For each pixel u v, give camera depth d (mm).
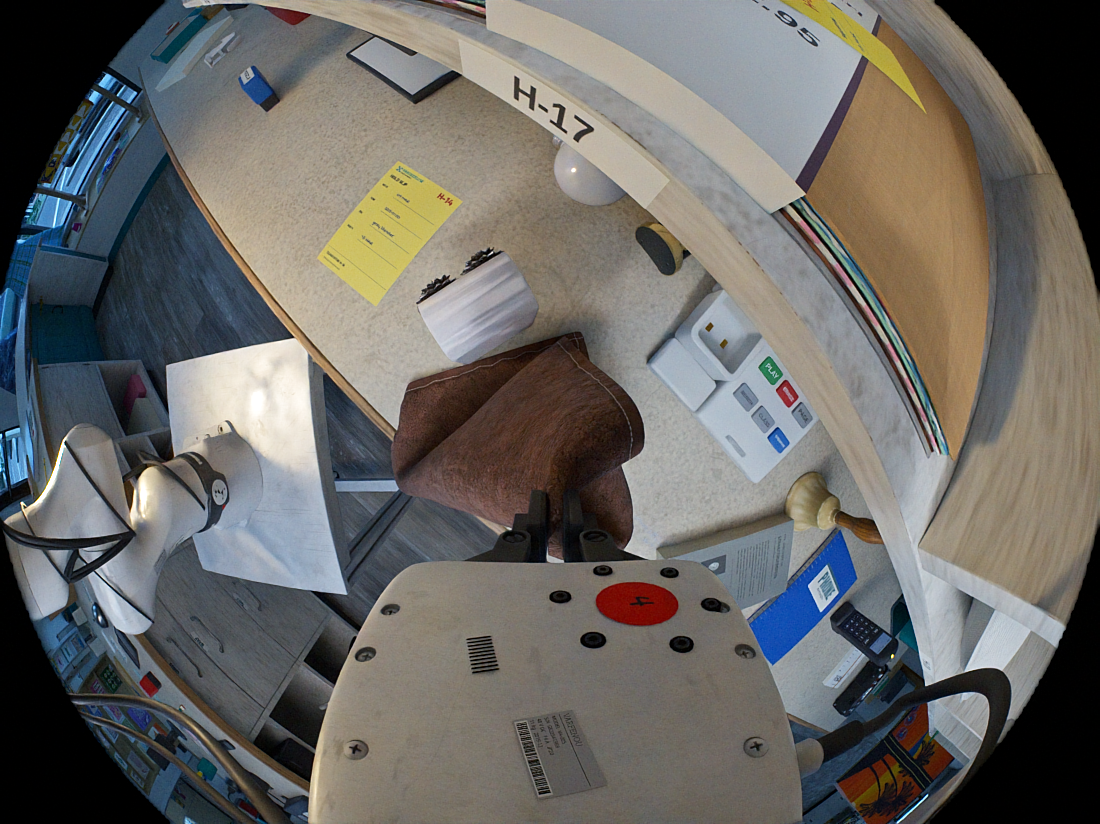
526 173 367
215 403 495
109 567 158
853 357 69
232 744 405
